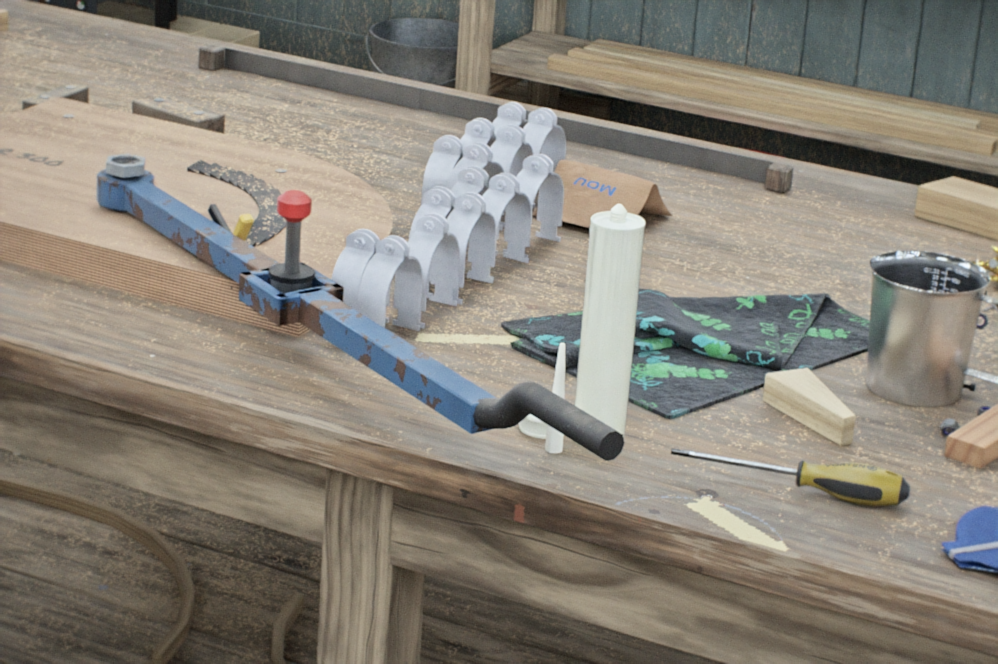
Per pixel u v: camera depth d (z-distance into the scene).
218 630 3.224
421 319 2.617
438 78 5.821
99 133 2.995
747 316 2.661
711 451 2.351
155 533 3.422
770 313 2.673
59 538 3.436
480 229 2.716
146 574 3.355
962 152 5.280
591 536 2.246
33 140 2.952
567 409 2.107
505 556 2.358
